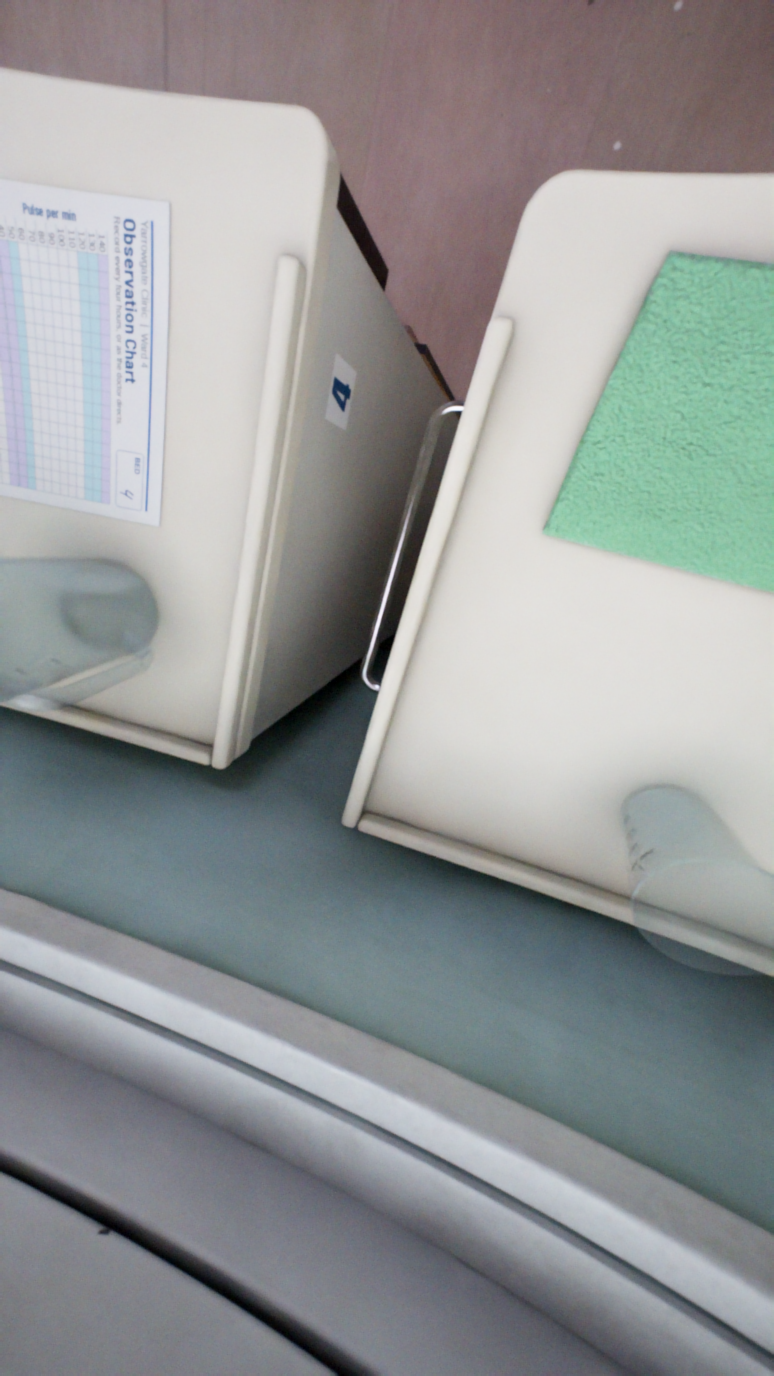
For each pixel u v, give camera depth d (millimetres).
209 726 432
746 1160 309
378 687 530
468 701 367
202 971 309
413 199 994
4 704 462
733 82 862
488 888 466
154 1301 253
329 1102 285
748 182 259
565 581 327
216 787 530
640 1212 251
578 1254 258
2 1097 303
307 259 313
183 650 417
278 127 300
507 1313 271
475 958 390
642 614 322
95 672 446
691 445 283
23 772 496
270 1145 298
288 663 502
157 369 354
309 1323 255
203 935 363
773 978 440
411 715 382
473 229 983
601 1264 256
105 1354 241
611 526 303
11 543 428
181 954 347
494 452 316
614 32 880
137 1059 309
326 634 587
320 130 296
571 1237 261
